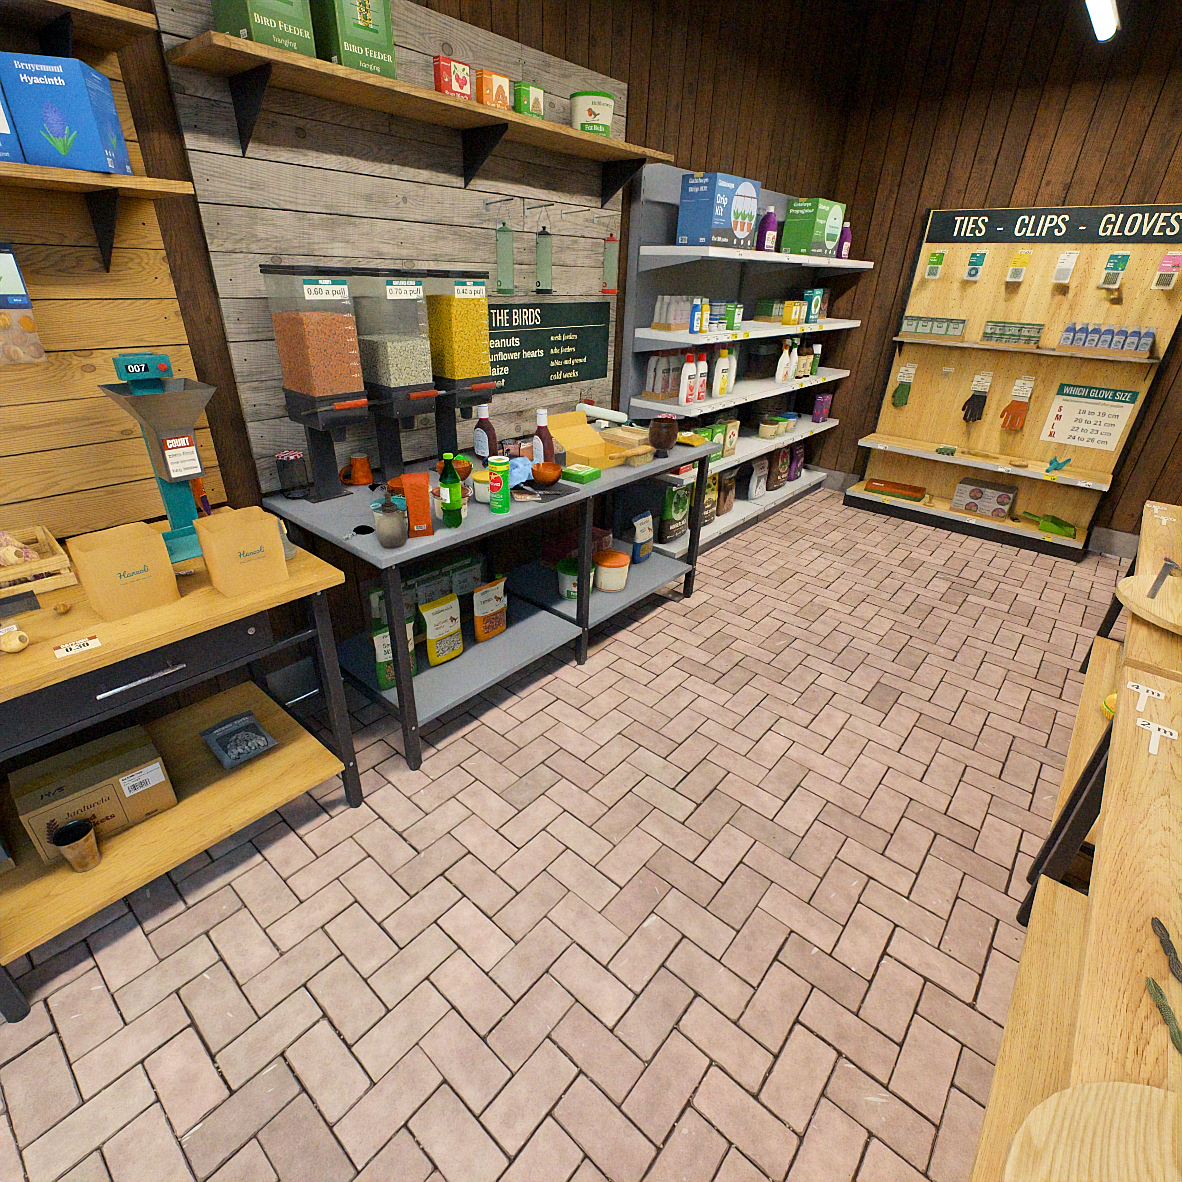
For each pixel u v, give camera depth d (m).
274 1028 1.416
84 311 1.595
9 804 1.712
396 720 2.384
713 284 3.686
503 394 2.751
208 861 1.802
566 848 1.885
